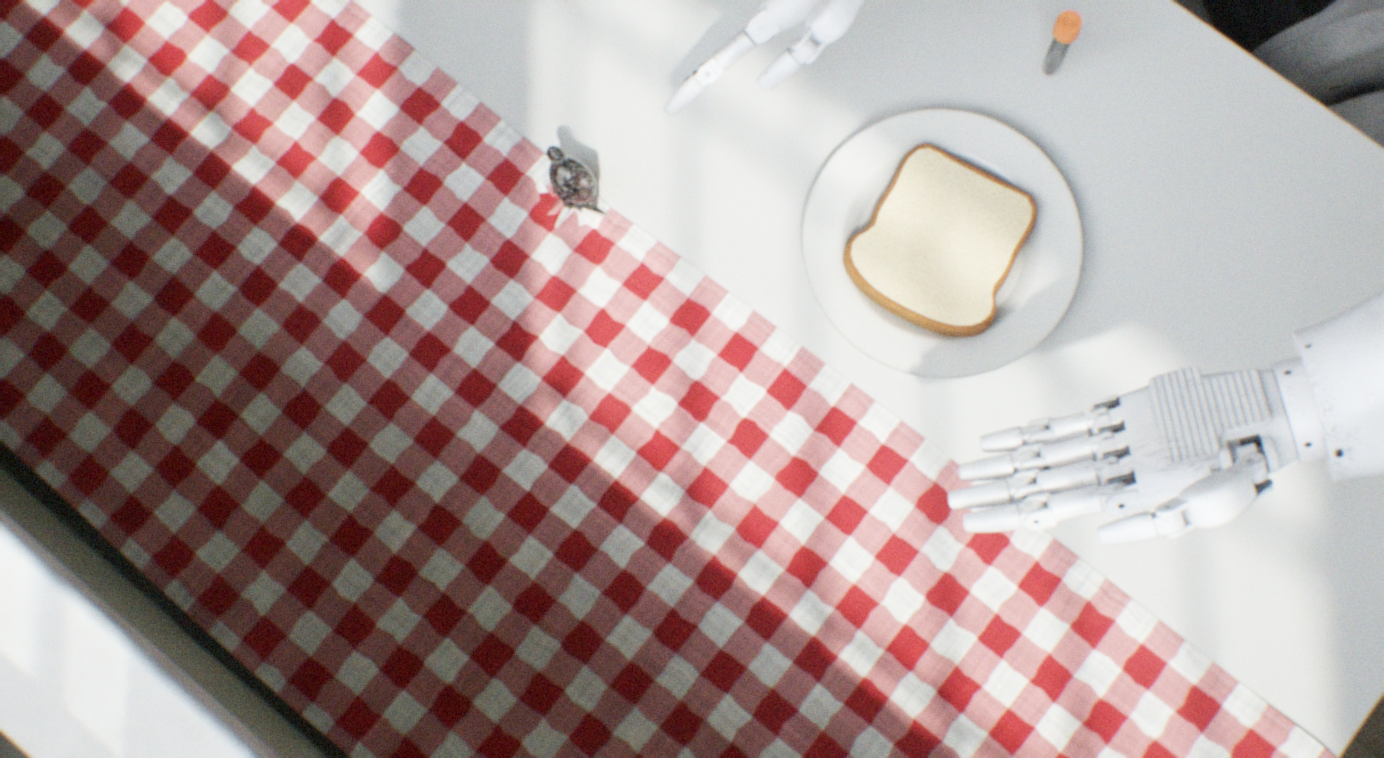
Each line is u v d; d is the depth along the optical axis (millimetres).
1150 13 1241
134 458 1178
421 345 1193
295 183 1224
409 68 1243
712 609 1144
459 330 1195
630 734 1125
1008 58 1235
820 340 1188
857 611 1141
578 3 1254
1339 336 886
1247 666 1127
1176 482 905
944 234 1187
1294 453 904
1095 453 954
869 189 1205
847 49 1240
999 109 1226
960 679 1128
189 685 701
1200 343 1181
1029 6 1245
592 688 1133
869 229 1188
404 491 1168
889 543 1151
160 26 1256
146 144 1234
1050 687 1126
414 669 1139
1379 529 1147
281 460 1175
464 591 1150
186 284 1208
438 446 1175
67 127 1239
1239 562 1144
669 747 1122
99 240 1217
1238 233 1199
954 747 1118
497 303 1199
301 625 1148
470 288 1202
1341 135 1215
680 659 1136
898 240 1186
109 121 1239
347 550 1159
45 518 1134
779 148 1223
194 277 1209
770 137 1225
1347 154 1211
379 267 1207
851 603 1142
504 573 1153
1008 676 1128
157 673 697
